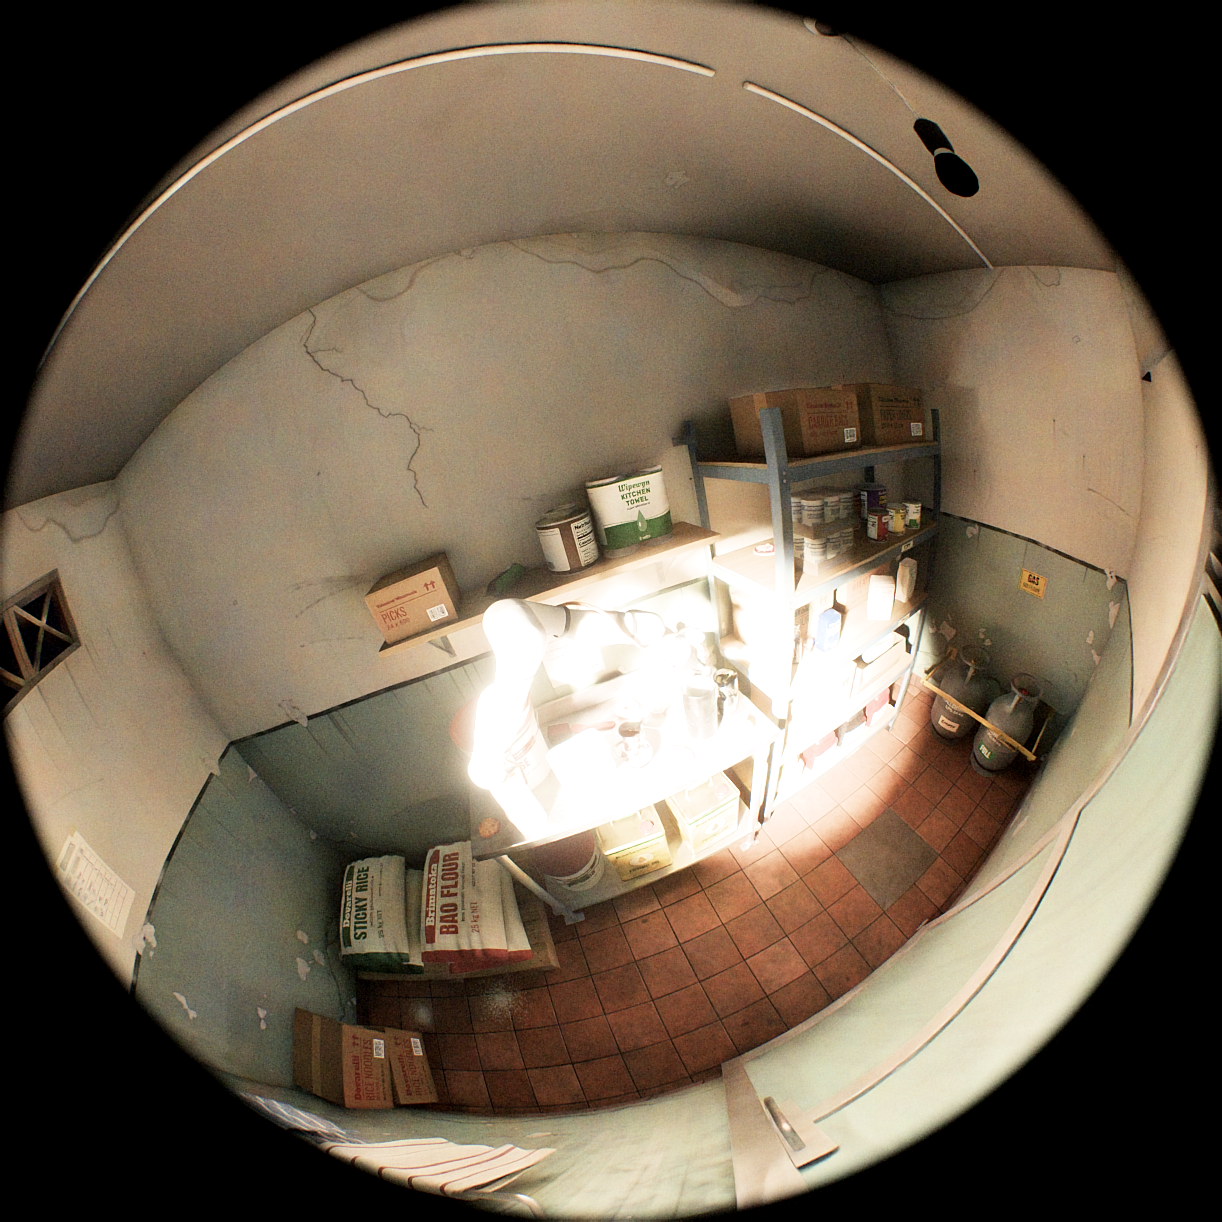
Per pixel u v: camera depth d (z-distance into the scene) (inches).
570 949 42.41
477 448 36.37
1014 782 35.34
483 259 26.98
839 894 38.91
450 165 11.13
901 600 50.02
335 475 31.65
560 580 37.17
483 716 24.76
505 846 32.85
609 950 41.50
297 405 26.55
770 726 40.26
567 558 36.83
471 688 46.85
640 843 42.97
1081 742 14.84
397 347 28.62
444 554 37.73
